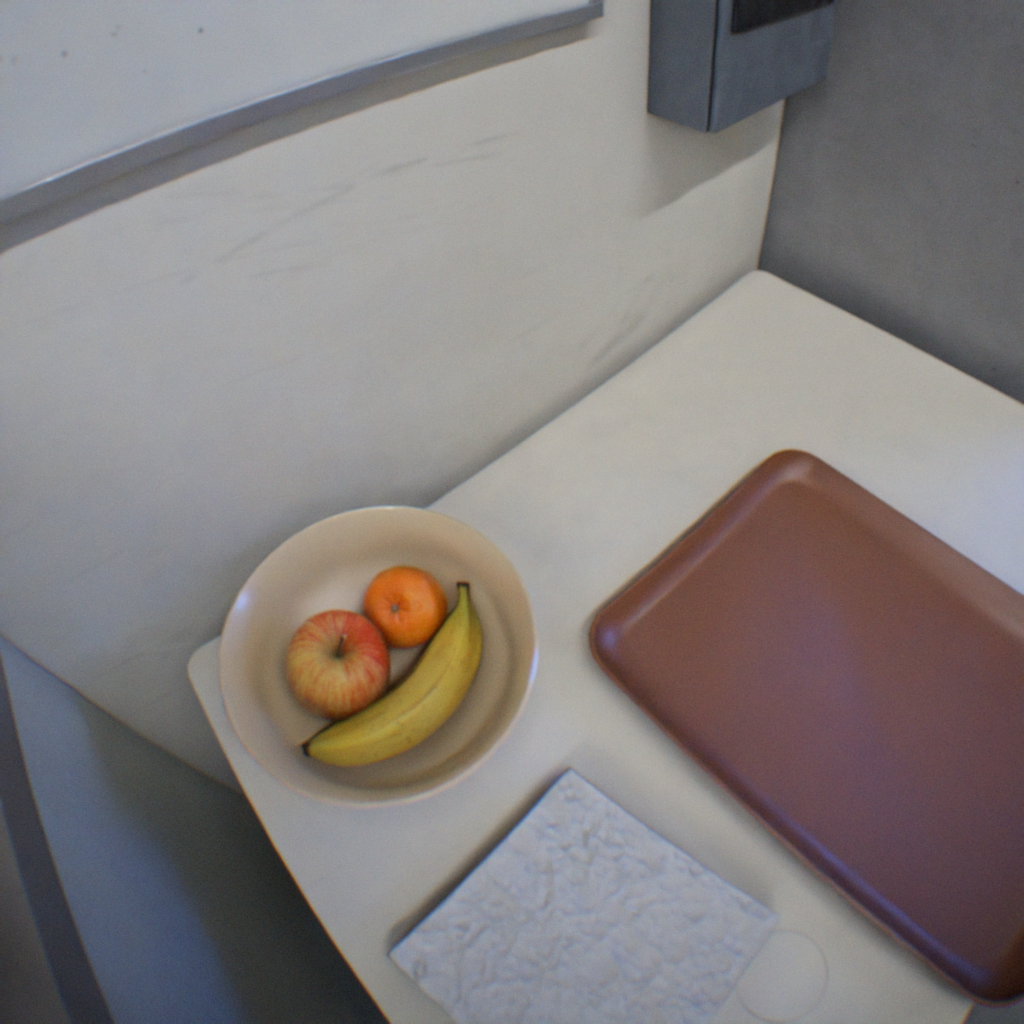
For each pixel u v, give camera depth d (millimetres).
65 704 349
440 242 456
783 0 487
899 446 550
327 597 449
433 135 414
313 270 394
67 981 145
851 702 360
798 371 651
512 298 533
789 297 756
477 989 222
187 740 489
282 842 312
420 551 468
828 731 347
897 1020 182
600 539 509
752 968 230
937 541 439
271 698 372
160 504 381
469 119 428
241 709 339
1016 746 300
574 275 577
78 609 362
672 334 719
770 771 332
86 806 279
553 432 613
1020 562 423
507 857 288
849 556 460
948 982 191
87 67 254
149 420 354
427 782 310
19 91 237
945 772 302
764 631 419
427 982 225
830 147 694
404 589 419
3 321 275
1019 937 196
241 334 377
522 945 243
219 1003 223
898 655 382
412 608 411
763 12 474
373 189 400
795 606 432
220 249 346
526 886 273
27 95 240
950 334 648
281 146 347
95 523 351
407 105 391
